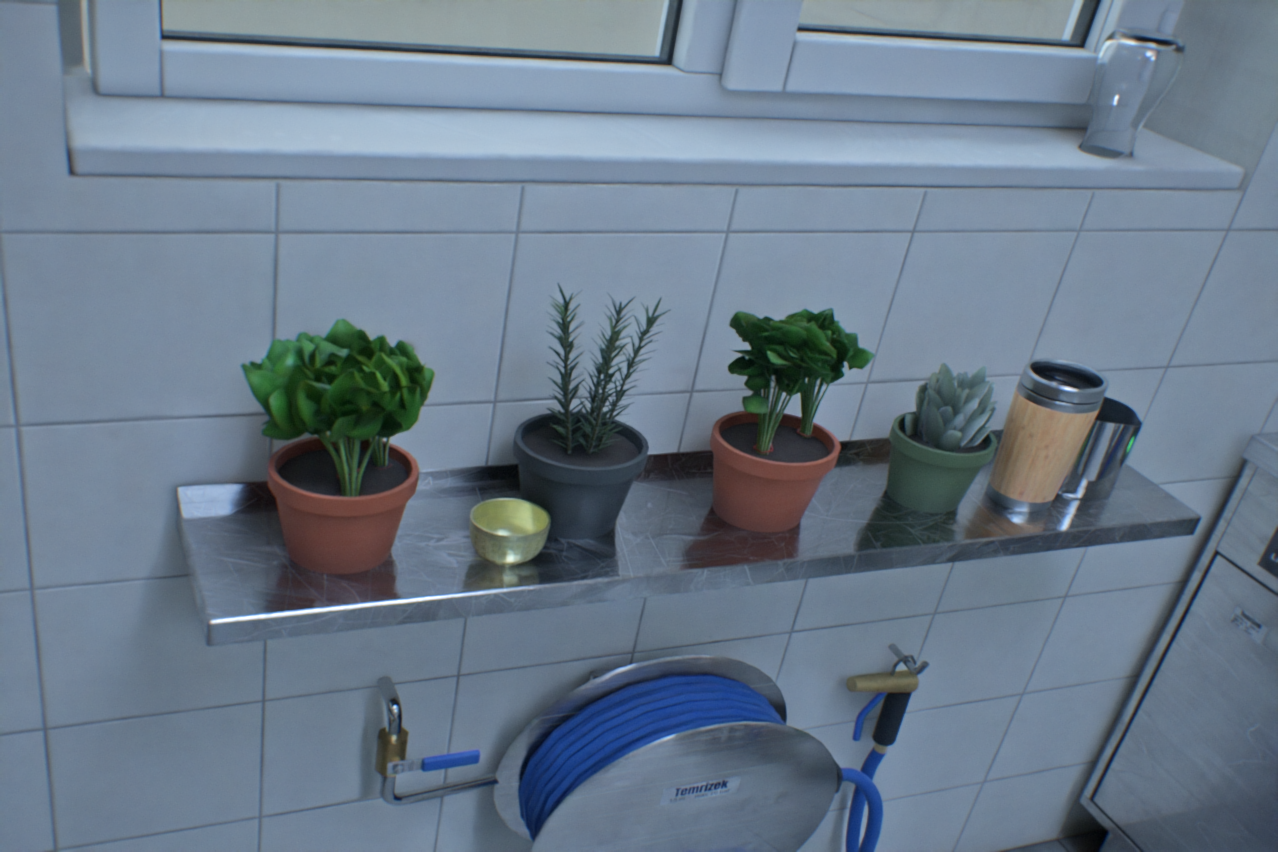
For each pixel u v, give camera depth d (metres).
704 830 1.549
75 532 1.238
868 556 1.338
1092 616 1.882
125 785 1.433
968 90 1.467
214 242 1.128
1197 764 1.875
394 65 1.253
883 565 1.354
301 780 1.520
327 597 1.150
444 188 1.173
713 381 1.402
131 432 1.201
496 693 1.551
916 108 1.483
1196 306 1.596
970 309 1.471
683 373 1.382
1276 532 1.725
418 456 1.324
